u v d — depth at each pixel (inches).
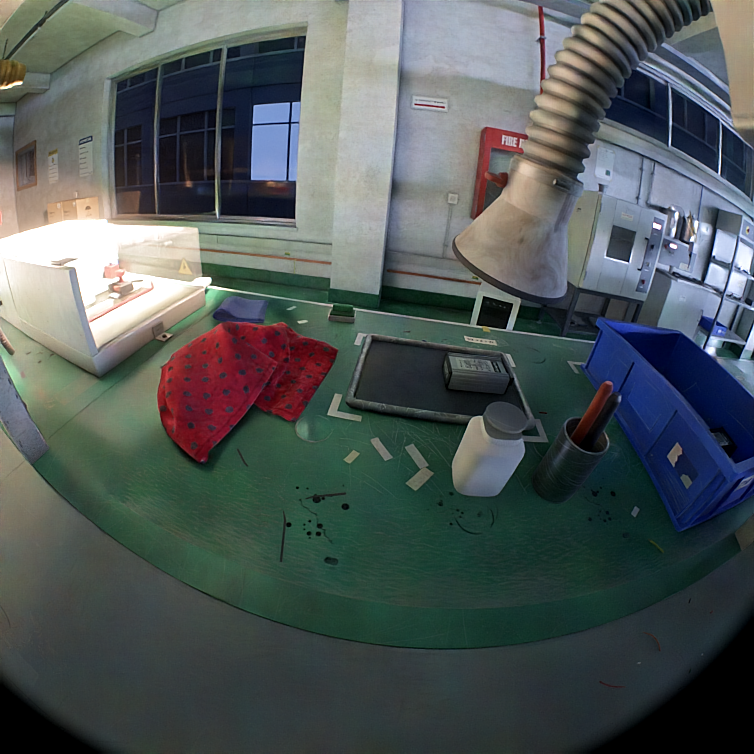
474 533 9.56
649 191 76.76
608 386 9.23
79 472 9.58
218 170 118.99
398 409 16.25
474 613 6.28
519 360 22.51
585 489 10.59
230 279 127.14
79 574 5.29
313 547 9.13
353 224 99.36
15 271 15.65
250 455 13.14
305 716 2.86
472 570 8.00
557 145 9.73
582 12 49.71
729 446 7.67
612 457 12.09
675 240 72.57
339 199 97.26
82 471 9.70
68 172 131.19
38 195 145.21
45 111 119.18
